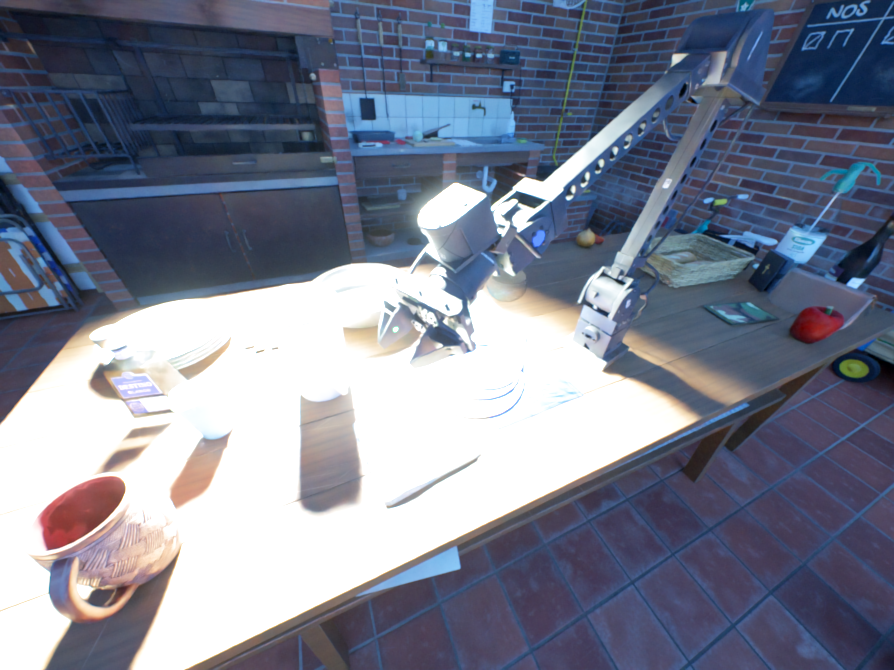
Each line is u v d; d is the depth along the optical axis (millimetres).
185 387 522
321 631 671
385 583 636
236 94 2172
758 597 996
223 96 2153
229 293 2326
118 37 1842
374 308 886
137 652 343
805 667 875
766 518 1186
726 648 900
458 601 964
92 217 1800
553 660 870
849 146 1914
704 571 1046
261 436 558
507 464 531
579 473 522
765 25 398
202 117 2112
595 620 940
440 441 555
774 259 1009
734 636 921
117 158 2122
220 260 2185
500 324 849
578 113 3354
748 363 756
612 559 1065
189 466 510
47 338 1865
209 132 2229
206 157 1839
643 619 945
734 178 2456
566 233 3405
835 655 896
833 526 1171
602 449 559
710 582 1023
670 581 1022
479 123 3003
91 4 1390
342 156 2110
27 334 1887
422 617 932
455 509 471
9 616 363
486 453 546
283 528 444
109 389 631
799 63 2013
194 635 355
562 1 2681
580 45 2971
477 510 471
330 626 742
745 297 1012
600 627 927
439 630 911
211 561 410
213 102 2151
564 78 3087
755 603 985
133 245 1947
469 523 456
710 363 752
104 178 1746
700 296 1008
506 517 479
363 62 2417
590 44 3003
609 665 866
